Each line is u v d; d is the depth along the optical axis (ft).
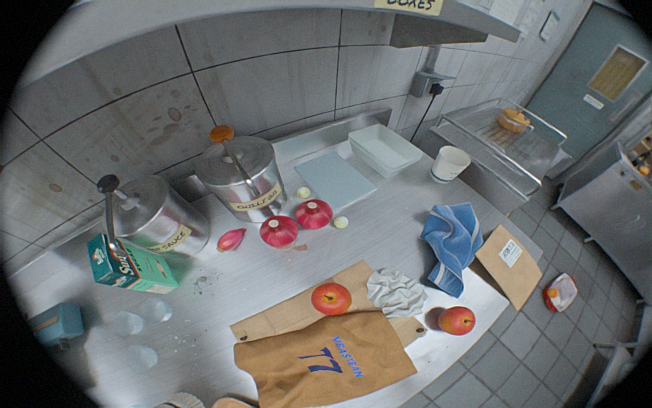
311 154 1.927
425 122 2.967
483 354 2.834
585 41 2.875
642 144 4.980
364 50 1.369
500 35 0.691
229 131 0.912
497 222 1.585
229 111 1.215
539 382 2.217
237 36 0.837
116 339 0.732
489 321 1.065
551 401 1.823
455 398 2.272
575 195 4.229
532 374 2.379
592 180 3.657
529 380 2.298
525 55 2.946
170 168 1.244
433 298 1.180
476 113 3.010
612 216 3.410
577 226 4.956
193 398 0.615
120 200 0.787
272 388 0.714
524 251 1.358
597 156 4.316
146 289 0.842
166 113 0.947
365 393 0.753
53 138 0.537
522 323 3.191
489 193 2.278
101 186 0.635
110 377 0.540
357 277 1.240
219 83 1.016
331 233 1.440
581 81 3.710
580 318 3.063
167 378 0.670
